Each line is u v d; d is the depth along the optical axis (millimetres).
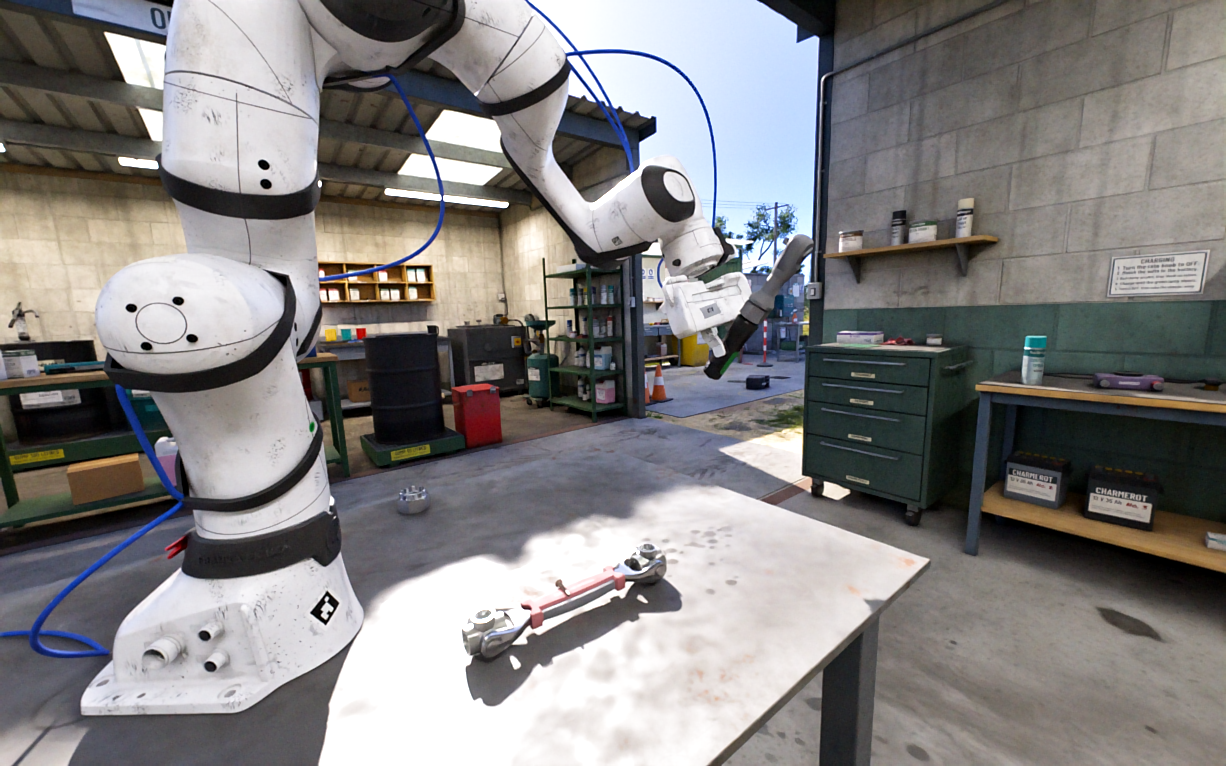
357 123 4041
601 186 5038
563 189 663
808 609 509
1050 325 2209
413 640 483
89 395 4273
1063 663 1486
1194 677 1414
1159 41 1854
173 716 400
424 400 3861
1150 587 1849
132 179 4688
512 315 7110
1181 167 1850
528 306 6674
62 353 4095
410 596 560
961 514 2532
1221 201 1785
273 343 379
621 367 5154
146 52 2983
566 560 628
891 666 1500
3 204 4213
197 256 353
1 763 362
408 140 4335
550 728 375
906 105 2558
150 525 386
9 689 437
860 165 2781
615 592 552
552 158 649
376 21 391
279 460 425
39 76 2987
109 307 316
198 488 409
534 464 1031
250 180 388
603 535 693
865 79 2702
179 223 4930
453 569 616
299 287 464
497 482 929
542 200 660
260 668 418
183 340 325
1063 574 1957
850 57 2751
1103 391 1756
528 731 373
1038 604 1773
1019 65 2185
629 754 350
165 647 402
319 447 464
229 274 352
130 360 325
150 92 3294
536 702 400
